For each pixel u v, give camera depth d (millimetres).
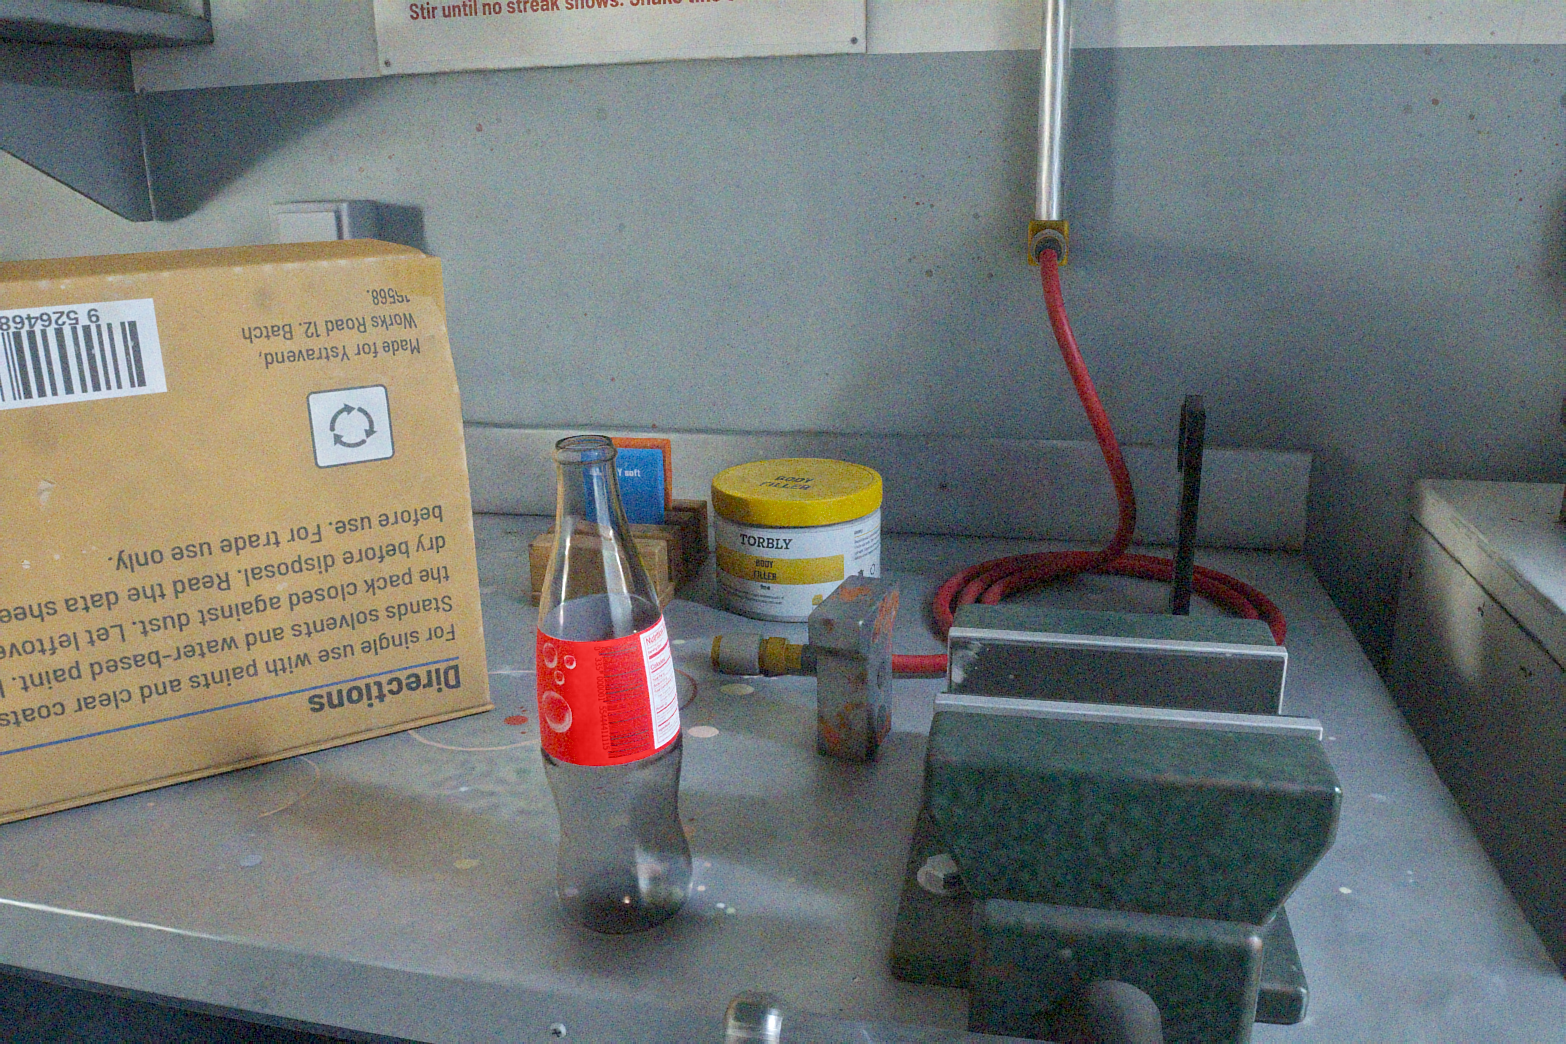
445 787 619
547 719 470
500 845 565
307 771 636
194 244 1130
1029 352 991
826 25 942
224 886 532
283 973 494
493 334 1090
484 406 1113
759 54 960
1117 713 382
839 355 1027
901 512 1024
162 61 1082
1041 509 997
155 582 589
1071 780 354
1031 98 933
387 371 625
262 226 1109
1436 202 891
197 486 588
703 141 998
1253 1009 356
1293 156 904
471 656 686
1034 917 364
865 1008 450
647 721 467
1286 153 904
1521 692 666
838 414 1042
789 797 604
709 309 1039
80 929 515
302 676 640
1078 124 931
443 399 642
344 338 610
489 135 1036
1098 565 893
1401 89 874
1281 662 423
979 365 1003
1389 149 888
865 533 839
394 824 584
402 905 518
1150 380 977
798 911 511
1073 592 883
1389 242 907
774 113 979
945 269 986
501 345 1091
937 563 953
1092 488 983
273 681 632
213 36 1064
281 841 569
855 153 975
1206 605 852
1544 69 848
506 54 1004
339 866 548
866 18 936
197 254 672
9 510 548
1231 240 932
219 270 572
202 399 580
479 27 1002
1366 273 917
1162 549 976
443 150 1049
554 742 470
